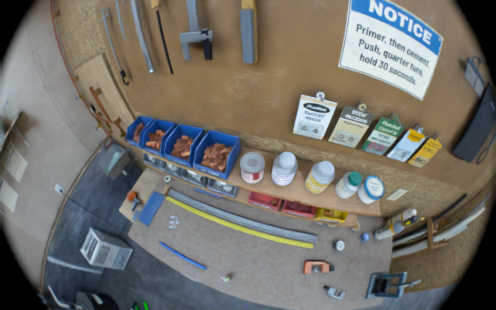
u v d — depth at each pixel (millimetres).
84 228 892
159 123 659
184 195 894
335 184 477
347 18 180
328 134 405
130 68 453
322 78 299
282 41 270
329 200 442
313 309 424
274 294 520
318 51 258
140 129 645
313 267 594
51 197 566
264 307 941
